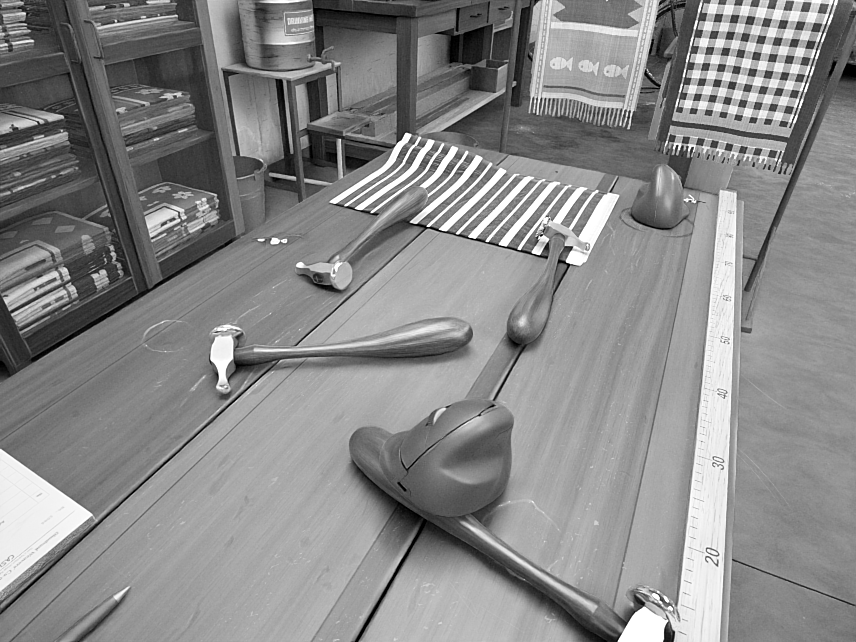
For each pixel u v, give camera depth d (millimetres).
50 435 482
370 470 437
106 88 1530
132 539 405
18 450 467
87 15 1422
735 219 884
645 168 3283
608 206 916
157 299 659
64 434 484
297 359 579
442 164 1009
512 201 919
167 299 660
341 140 2656
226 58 2389
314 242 787
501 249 790
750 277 2108
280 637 353
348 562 398
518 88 4219
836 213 2859
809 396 1691
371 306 663
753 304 2108
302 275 714
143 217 1767
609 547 414
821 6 1461
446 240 806
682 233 853
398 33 2520
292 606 370
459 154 1024
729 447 498
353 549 406
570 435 505
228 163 2037
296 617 364
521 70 4140
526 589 385
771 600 1159
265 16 2157
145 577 382
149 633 351
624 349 611
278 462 469
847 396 1695
